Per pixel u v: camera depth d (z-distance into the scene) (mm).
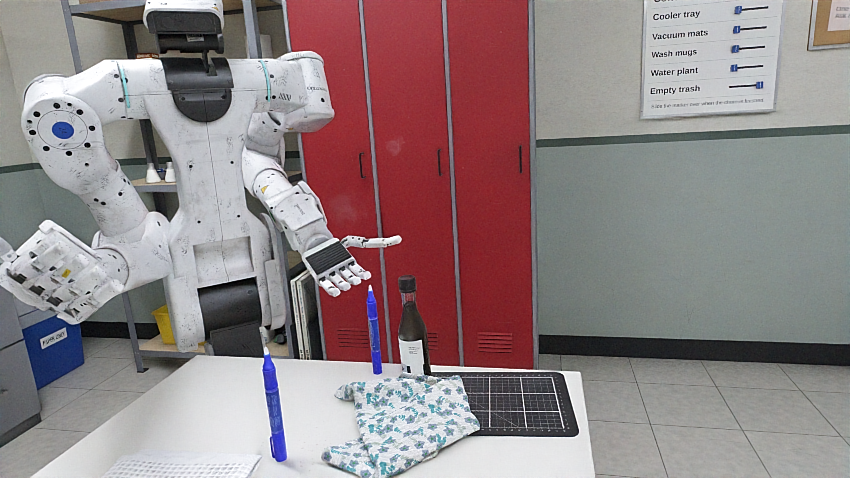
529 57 1833
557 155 2328
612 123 2250
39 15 2683
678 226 2295
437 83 1917
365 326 2216
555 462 668
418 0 1862
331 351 2279
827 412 1977
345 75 1979
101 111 903
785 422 1933
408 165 2012
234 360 1005
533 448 697
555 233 2412
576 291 2456
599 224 2362
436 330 2153
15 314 2117
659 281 2368
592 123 2267
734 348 2368
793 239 2214
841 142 2095
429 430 706
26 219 2867
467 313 2107
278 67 1045
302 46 1986
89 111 880
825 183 2141
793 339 2310
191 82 953
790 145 2134
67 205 2927
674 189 2263
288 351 2482
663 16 2103
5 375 2077
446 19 1859
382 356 2233
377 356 908
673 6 2088
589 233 2380
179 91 944
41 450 2045
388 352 2223
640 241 2343
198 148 991
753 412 2003
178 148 973
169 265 1013
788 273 2250
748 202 2216
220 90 978
